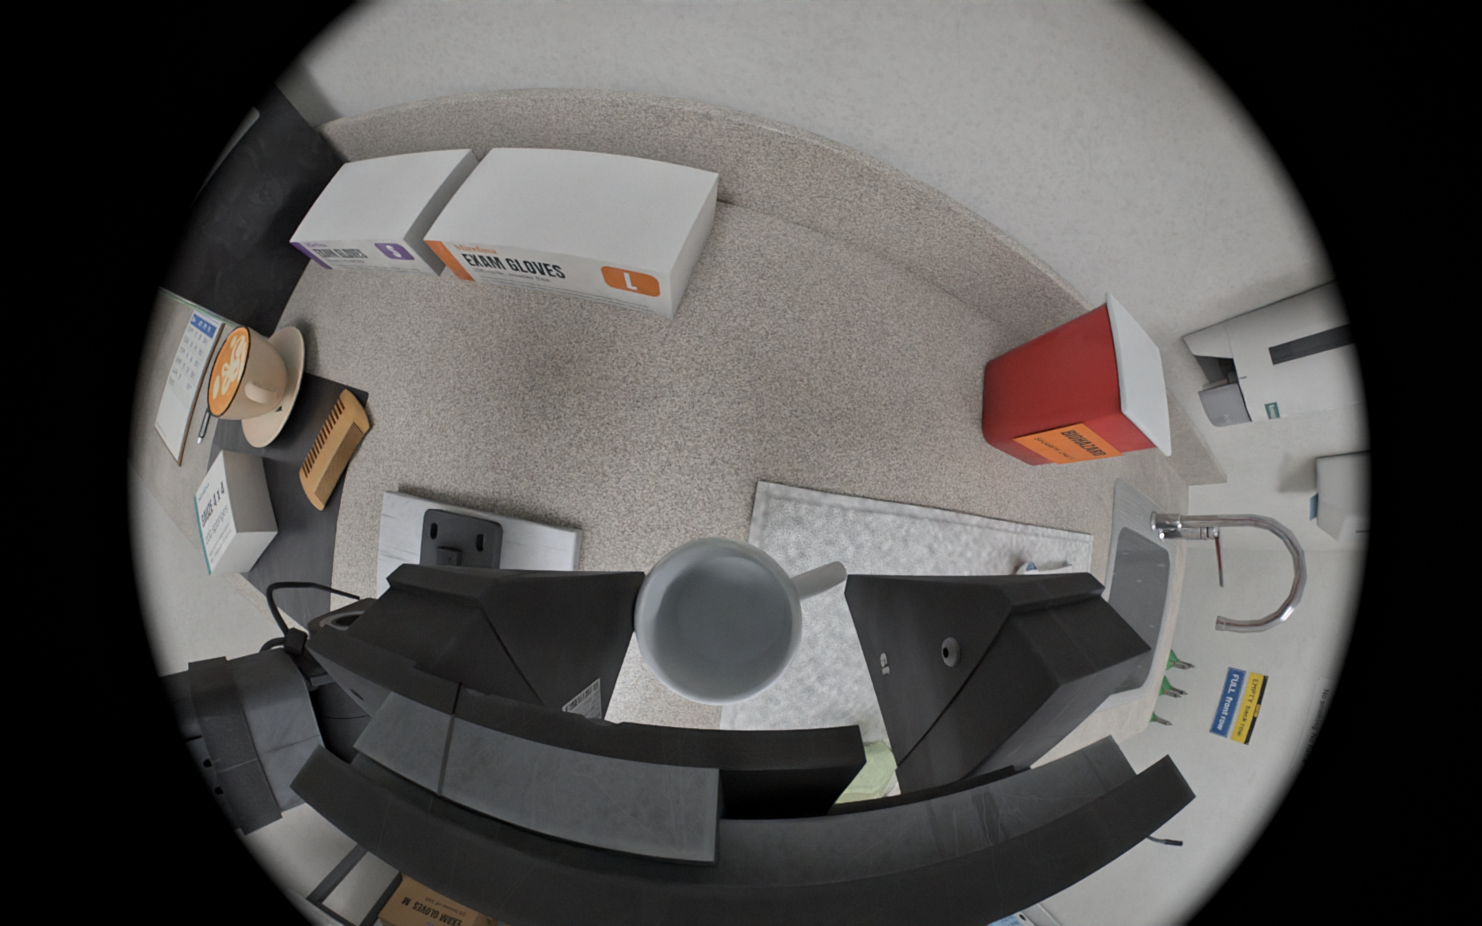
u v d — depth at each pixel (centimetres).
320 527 19.9
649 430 26.9
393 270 22.5
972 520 31.0
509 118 19.1
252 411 14.9
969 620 5.3
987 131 16.7
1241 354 15.3
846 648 27.7
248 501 15.2
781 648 12.4
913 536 29.6
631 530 26.0
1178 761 62.1
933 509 30.2
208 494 11.7
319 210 15.4
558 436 25.6
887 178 22.4
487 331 24.9
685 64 17.2
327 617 9.6
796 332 29.7
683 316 28.1
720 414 27.9
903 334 31.8
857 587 12.0
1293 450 19.9
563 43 14.2
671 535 26.5
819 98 18.9
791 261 30.4
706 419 27.7
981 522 31.2
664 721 25.0
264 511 17.0
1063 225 21.2
